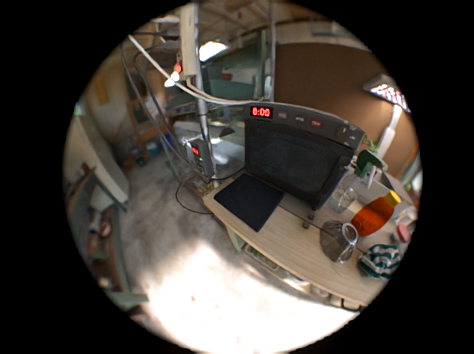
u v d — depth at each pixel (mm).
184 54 117
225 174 706
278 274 534
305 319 293
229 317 391
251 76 2218
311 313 322
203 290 566
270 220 255
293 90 394
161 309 326
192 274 669
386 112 138
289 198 306
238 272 717
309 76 301
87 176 421
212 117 4142
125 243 724
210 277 669
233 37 1512
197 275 669
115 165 1153
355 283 83
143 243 803
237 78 2455
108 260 345
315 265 152
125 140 2246
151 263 657
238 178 381
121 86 1295
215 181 412
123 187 1191
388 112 131
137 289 385
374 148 215
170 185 1592
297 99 409
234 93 357
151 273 575
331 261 147
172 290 508
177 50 108
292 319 325
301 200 297
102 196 786
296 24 669
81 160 411
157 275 580
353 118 272
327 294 326
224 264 773
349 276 103
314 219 242
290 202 295
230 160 849
